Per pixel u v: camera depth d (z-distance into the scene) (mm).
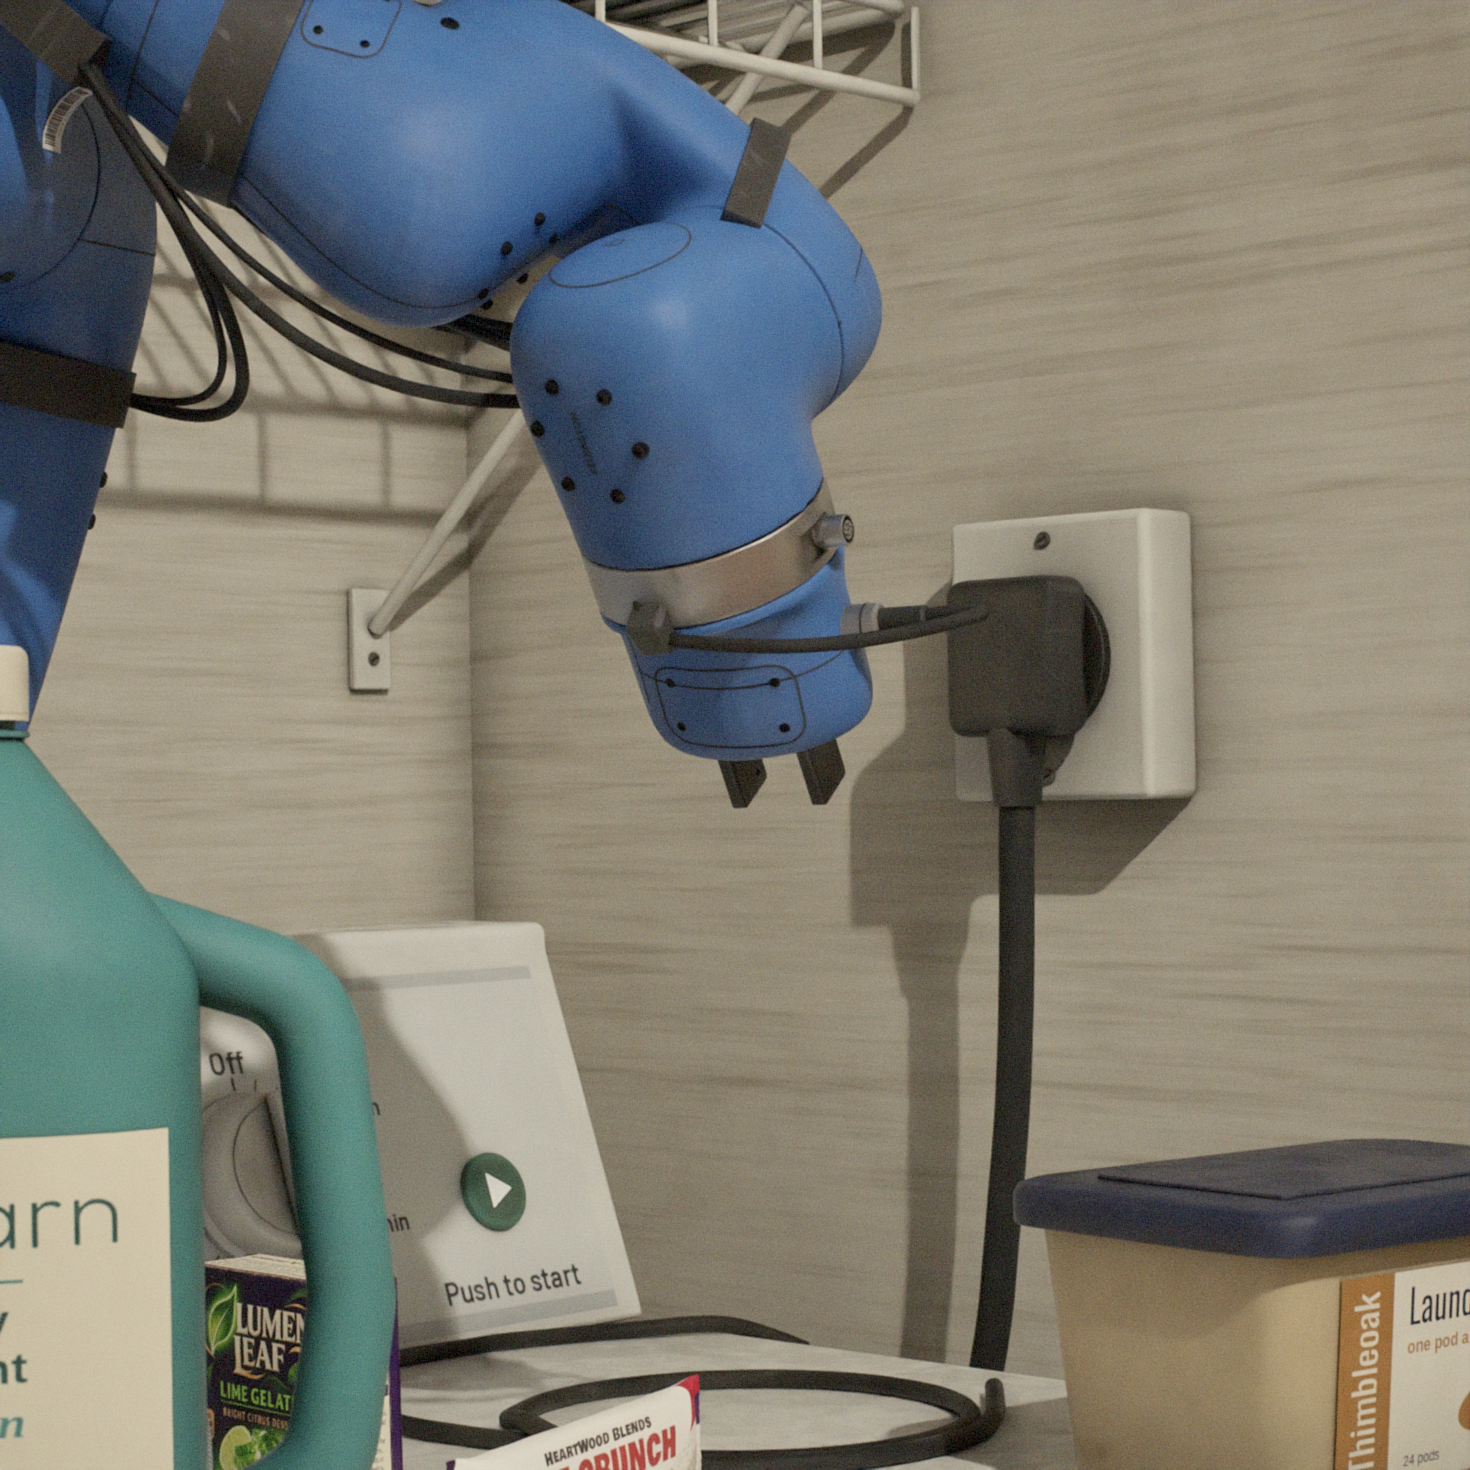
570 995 1643
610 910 1623
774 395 957
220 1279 1131
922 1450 1133
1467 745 1294
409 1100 1405
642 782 1608
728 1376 1276
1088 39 1422
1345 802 1333
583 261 953
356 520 1641
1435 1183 1043
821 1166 1528
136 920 744
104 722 1528
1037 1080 1441
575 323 938
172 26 964
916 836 1488
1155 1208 1017
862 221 1511
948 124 1476
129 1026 734
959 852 1471
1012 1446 1158
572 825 1642
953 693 1382
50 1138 724
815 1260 1530
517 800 1669
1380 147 1321
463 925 1473
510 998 1468
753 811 1557
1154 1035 1398
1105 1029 1415
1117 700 1367
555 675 1650
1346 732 1332
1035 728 1354
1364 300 1327
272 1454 768
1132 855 1406
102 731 1527
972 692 1375
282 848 1602
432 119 952
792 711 995
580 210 998
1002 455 1454
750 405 949
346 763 1633
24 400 1099
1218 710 1375
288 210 965
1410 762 1312
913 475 1489
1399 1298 1016
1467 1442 1040
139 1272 733
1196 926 1383
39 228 1025
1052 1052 1435
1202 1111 1381
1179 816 1389
